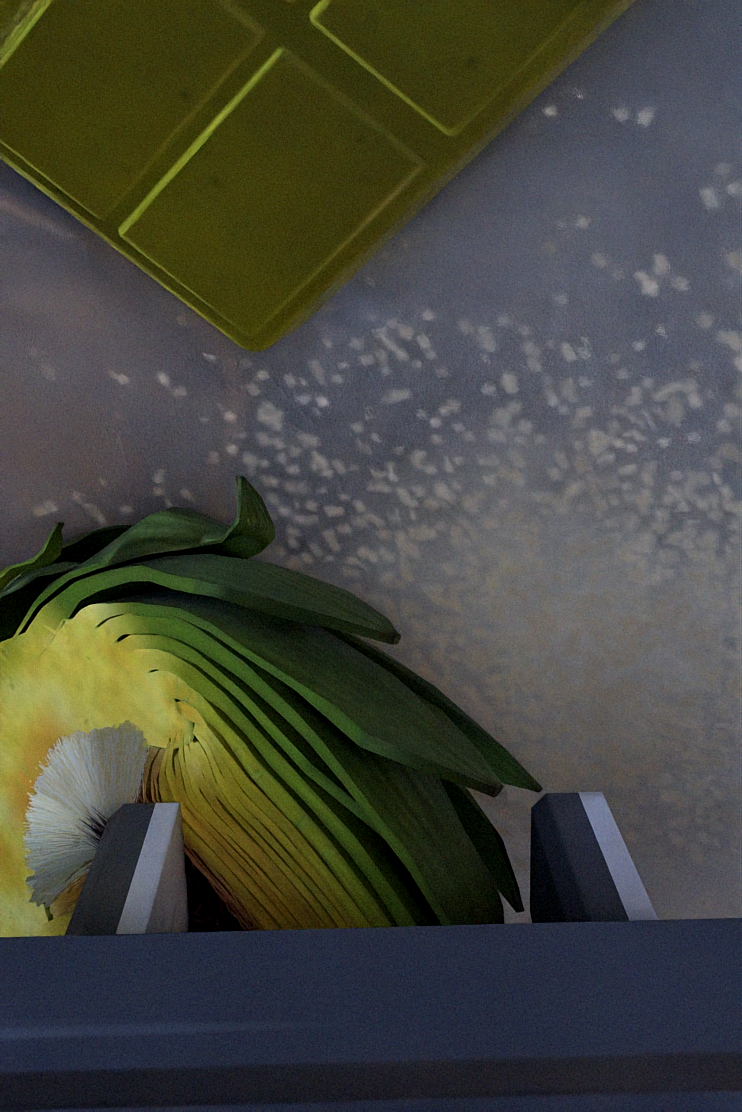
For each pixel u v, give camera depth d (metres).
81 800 0.240
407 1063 0.142
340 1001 0.151
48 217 0.236
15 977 0.155
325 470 0.248
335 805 0.209
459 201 0.221
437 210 0.222
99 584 0.224
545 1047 0.144
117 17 0.201
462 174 0.219
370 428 0.242
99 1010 0.150
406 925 0.205
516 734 0.266
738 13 0.200
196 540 0.227
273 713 0.211
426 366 0.235
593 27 0.191
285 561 0.258
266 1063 0.142
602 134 0.212
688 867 0.272
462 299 0.228
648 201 0.215
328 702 0.203
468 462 0.241
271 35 0.199
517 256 0.223
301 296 0.216
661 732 0.259
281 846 0.215
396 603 0.257
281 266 0.214
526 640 0.256
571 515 0.242
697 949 0.158
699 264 0.218
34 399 0.253
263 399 0.244
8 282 0.243
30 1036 0.146
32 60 0.207
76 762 0.237
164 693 0.221
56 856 0.247
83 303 0.242
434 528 0.249
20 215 0.237
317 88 0.200
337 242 0.210
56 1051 0.144
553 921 0.203
